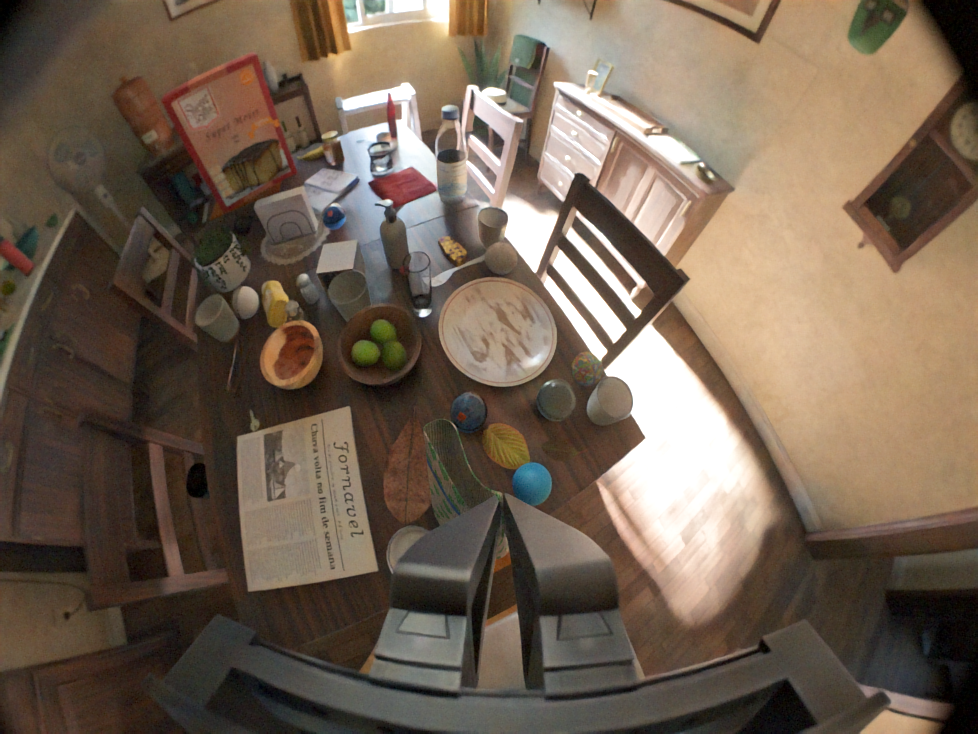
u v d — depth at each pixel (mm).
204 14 873
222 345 601
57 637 435
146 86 842
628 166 1285
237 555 430
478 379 576
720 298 1392
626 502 1227
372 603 426
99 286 996
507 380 581
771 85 655
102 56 639
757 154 870
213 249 580
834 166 592
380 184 829
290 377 564
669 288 572
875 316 632
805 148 667
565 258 1798
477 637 79
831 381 897
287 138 1769
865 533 744
